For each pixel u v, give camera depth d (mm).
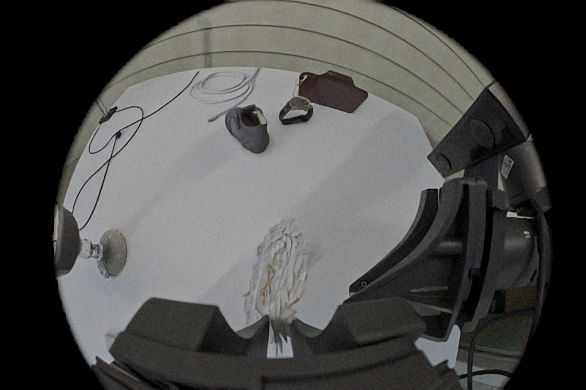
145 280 186
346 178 308
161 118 238
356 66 413
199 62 329
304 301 242
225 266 224
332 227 278
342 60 394
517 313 52
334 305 251
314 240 265
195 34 200
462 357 651
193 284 207
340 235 279
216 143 258
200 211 230
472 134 52
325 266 261
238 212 245
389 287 98
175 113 249
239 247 235
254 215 250
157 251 200
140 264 188
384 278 97
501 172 74
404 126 429
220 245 229
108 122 190
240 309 217
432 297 84
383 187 329
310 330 76
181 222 219
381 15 165
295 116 316
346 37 292
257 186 261
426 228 110
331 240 273
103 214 175
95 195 171
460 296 62
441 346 293
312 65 425
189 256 213
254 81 319
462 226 64
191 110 259
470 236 57
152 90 242
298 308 237
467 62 191
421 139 442
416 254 82
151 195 211
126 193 197
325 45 335
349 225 287
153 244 200
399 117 438
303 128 312
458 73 278
